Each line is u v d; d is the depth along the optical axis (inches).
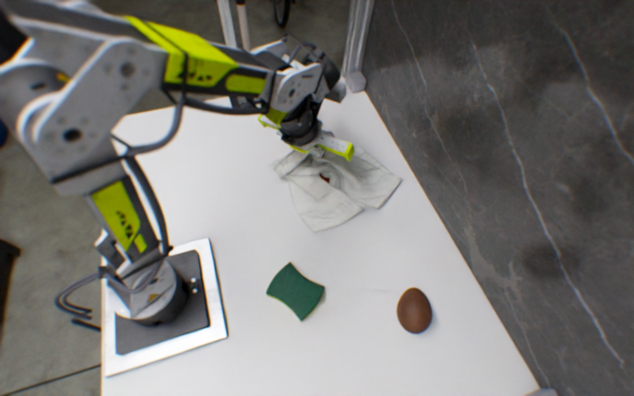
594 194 14.48
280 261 24.44
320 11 94.61
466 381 20.79
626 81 12.29
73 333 47.43
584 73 13.62
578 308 16.69
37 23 7.52
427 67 23.52
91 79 8.86
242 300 22.83
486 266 22.81
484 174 20.73
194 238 25.10
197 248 24.00
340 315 22.58
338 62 82.72
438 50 21.93
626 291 14.21
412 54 24.86
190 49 11.28
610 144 13.36
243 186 27.78
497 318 22.94
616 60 12.43
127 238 13.78
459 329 22.44
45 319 48.26
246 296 22.98
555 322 18.31
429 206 27.54
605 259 14.74
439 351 21.65
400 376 20.78
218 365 20.66
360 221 26.50
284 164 26.92
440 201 26.25
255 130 31.16
